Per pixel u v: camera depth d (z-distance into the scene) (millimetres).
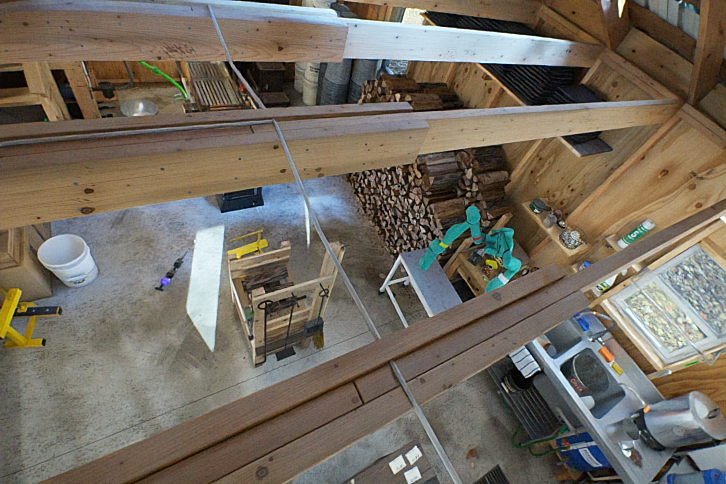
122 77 4423
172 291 2992
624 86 2264
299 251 3590
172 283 3034
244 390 2678
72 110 3936
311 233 3772
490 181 2974
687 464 2280
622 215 2466
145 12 975
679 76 1981
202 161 733
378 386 514
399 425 2822
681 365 2285
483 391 3192
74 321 2647
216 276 3183
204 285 3101
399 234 3651
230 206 3598
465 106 3462
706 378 2247
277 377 2800
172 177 729
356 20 1345
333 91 3820
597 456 2481
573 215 2695
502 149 3212
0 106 2877
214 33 1097
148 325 2774
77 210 684
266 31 1166
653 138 2130
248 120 793
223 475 404
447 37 1582
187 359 2702
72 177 627
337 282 3487
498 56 1834
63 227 3073
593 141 2401
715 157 1959
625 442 2262
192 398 2552
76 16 905
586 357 2601
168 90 4590
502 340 620
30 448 2140
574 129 1541
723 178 1950
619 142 2371
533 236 3151
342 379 495
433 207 3021
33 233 2660
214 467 405
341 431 464
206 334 2853
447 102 3209
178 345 2745
